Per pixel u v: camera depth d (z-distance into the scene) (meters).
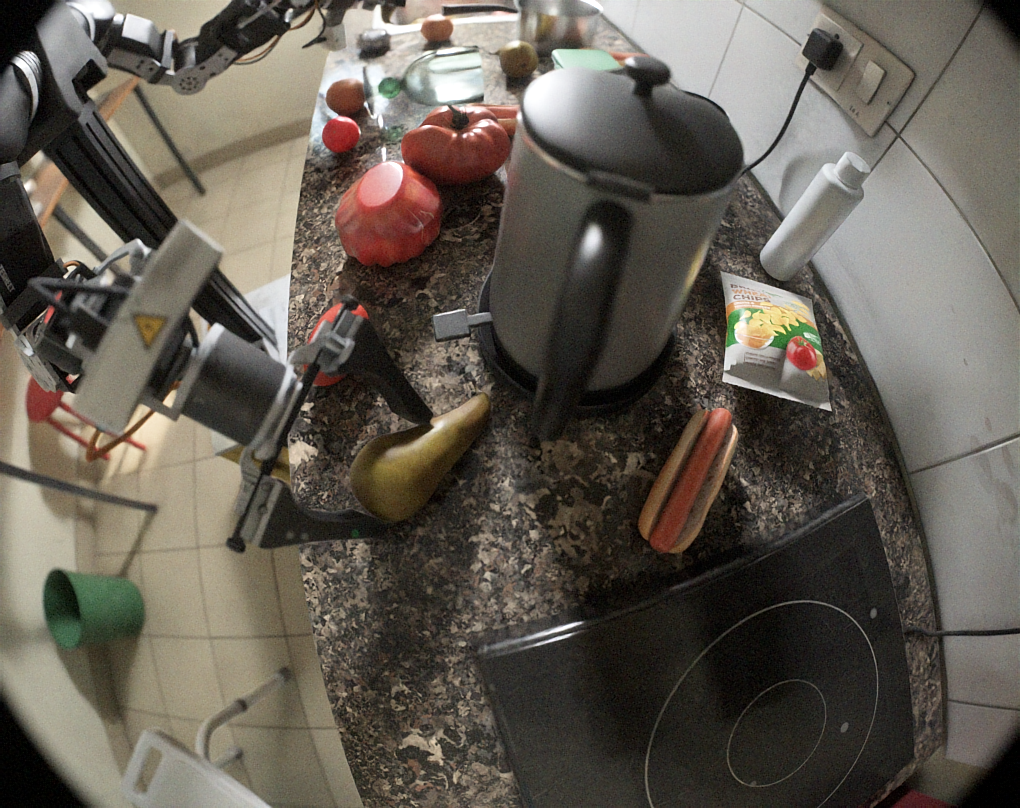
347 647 0.266
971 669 0.204
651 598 0.237
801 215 0.333
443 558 0.297
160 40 0.314
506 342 0.314
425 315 0.375
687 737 0.196
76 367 0.165
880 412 0.371
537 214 0.195
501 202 0.433
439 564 0.296
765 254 0.404
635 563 0.300
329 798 0.763
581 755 0.192
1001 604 0.189
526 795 0.184
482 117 0.387
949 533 0.270
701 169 0.157
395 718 0.247
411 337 0.366
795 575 0.236
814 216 0.319
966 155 0.187
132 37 0.258
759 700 0.203
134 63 0.295
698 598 0.232
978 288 0.217
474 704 0.255
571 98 0.169
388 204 0.337
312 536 0.226
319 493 0.311
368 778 0.223
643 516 0.285
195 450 1.147
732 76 0.441
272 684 0.811
